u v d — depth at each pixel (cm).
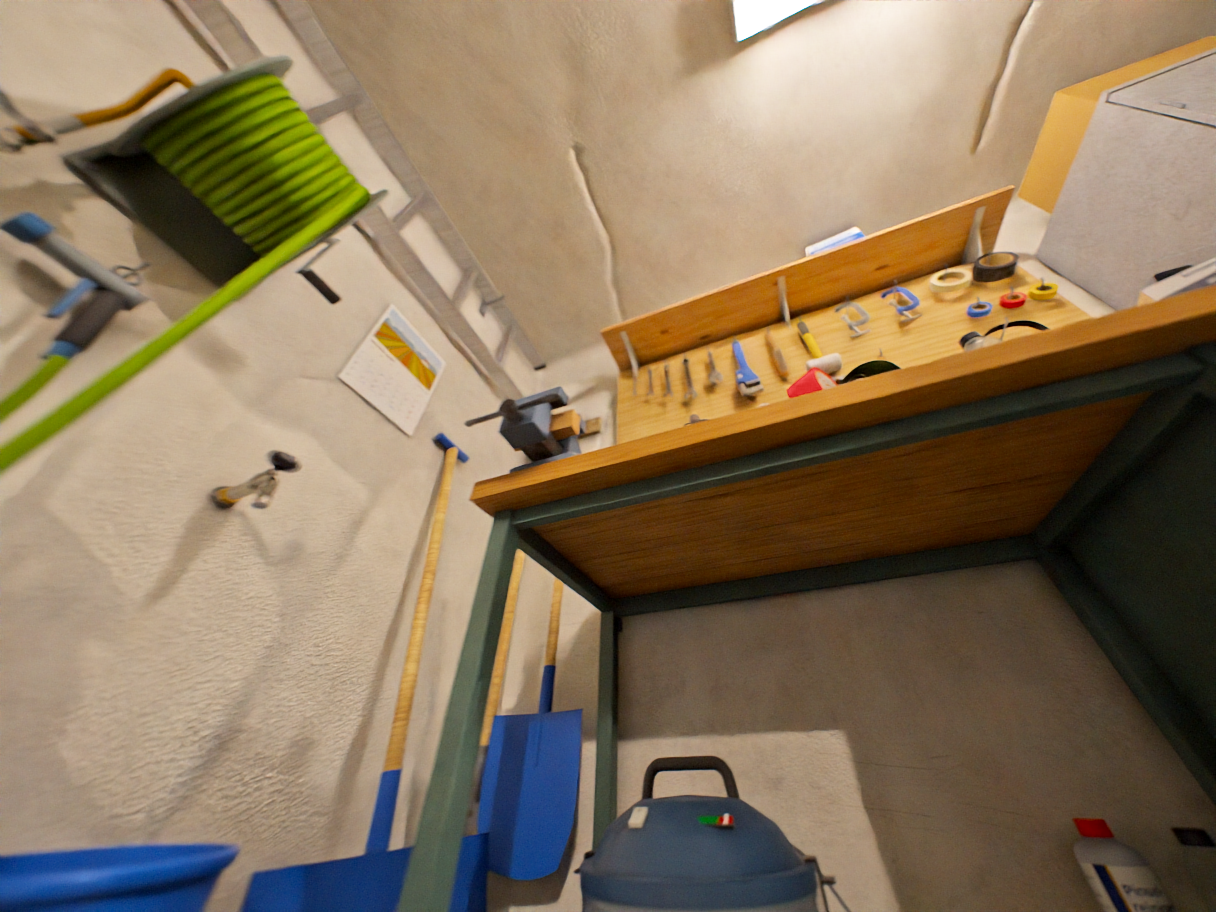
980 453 63.6
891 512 77.4
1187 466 55.1
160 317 69.2
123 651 56.9
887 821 72.3
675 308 159.4
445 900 43.7
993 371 50.7
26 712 48.4
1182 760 62.3
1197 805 61.6
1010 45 123.3
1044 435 60.5
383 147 130.4
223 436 73.6
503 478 71.7
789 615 98.5
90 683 53.4
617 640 105.6
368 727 86.3
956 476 68.4
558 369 208.9
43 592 51.6
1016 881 63.5
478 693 55.3
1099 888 55.1
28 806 47.3
